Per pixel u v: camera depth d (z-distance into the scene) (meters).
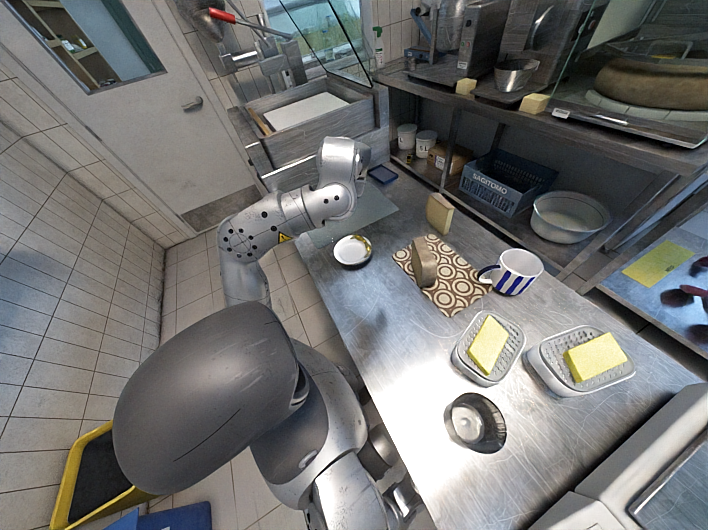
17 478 0.807
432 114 2.463
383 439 0.598
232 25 1.575
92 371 1.187
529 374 0.474
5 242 1.110
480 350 0.427
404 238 0.759
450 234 0.739
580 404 0.433
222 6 1.282
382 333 0.574
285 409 0.182
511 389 0.463
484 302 0.583
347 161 0.265
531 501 0.369
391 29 2.026
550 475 0.383
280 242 0.305
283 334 0.190
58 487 0.885
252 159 0.764
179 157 1.919
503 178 1.919
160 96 1.637
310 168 0.881
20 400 0.903
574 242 1.423
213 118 1.855
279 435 0.265
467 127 2.159
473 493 0.384
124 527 0.768
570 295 0.561
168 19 1.428
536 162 1.767
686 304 1.136
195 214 2.278
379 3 1.869
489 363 0.412
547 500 0.367
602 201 1.520
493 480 0.389
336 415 0.301
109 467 1.015
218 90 1.758
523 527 0.354
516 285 0.540
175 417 0.141
